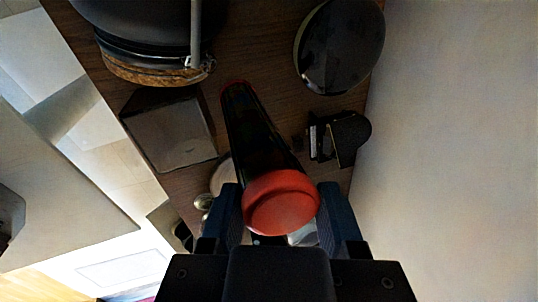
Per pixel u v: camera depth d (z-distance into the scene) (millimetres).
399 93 284
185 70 169
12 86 969
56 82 982
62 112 697
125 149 1272
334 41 209
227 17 229
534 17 151
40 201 461
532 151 170
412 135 281
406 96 274
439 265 293
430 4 216
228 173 343
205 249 99
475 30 186
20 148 384
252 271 62
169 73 170
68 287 2026
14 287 1860
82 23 209
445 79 221
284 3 232
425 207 291
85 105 819
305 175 127
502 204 200
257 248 68
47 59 924
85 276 1964
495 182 201
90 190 470
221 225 110
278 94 296
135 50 155
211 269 86
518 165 181
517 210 190
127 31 137
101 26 139
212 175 339
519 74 166
